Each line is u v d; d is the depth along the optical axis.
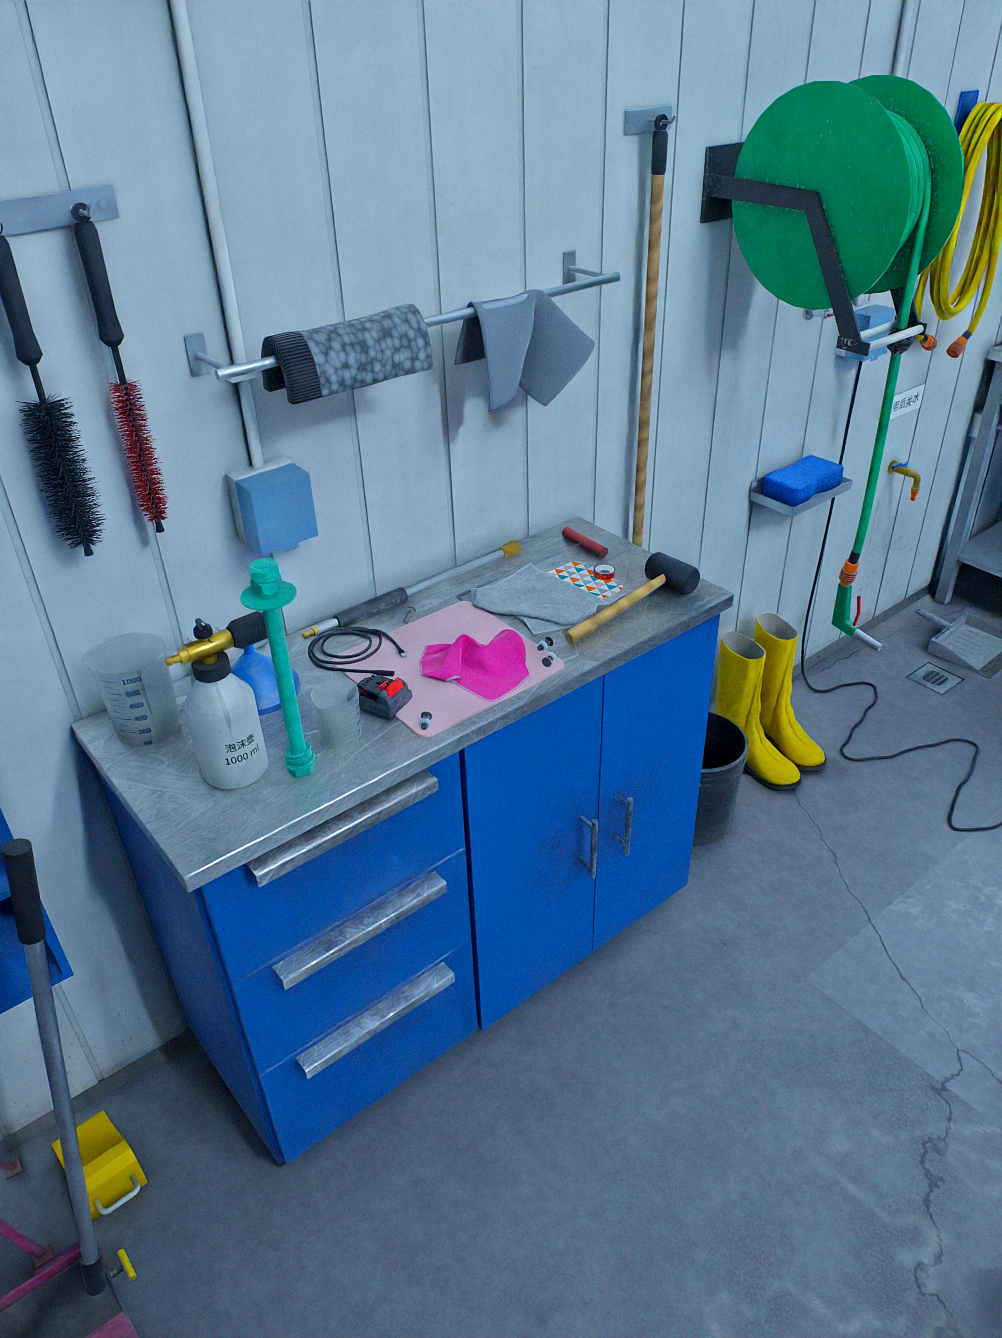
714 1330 1.621
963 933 2.282
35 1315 1.550
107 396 1.391
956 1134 1.886
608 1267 1.707
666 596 1.854
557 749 1.739
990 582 3.578
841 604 2.286
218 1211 1.801
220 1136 1.921
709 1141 1.891
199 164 1.317
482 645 1.715
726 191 1.920
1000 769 2.745
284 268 1.473
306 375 1.402
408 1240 1.753
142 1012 1.964
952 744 2.839
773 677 2.741
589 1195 1.812
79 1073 1.927
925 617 3.308
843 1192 1.802
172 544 1.557
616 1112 1.945
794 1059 2.029
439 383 1.750
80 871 1.719
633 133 1.769
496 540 2.015
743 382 2.303
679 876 2.274
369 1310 1.659
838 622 2.313
